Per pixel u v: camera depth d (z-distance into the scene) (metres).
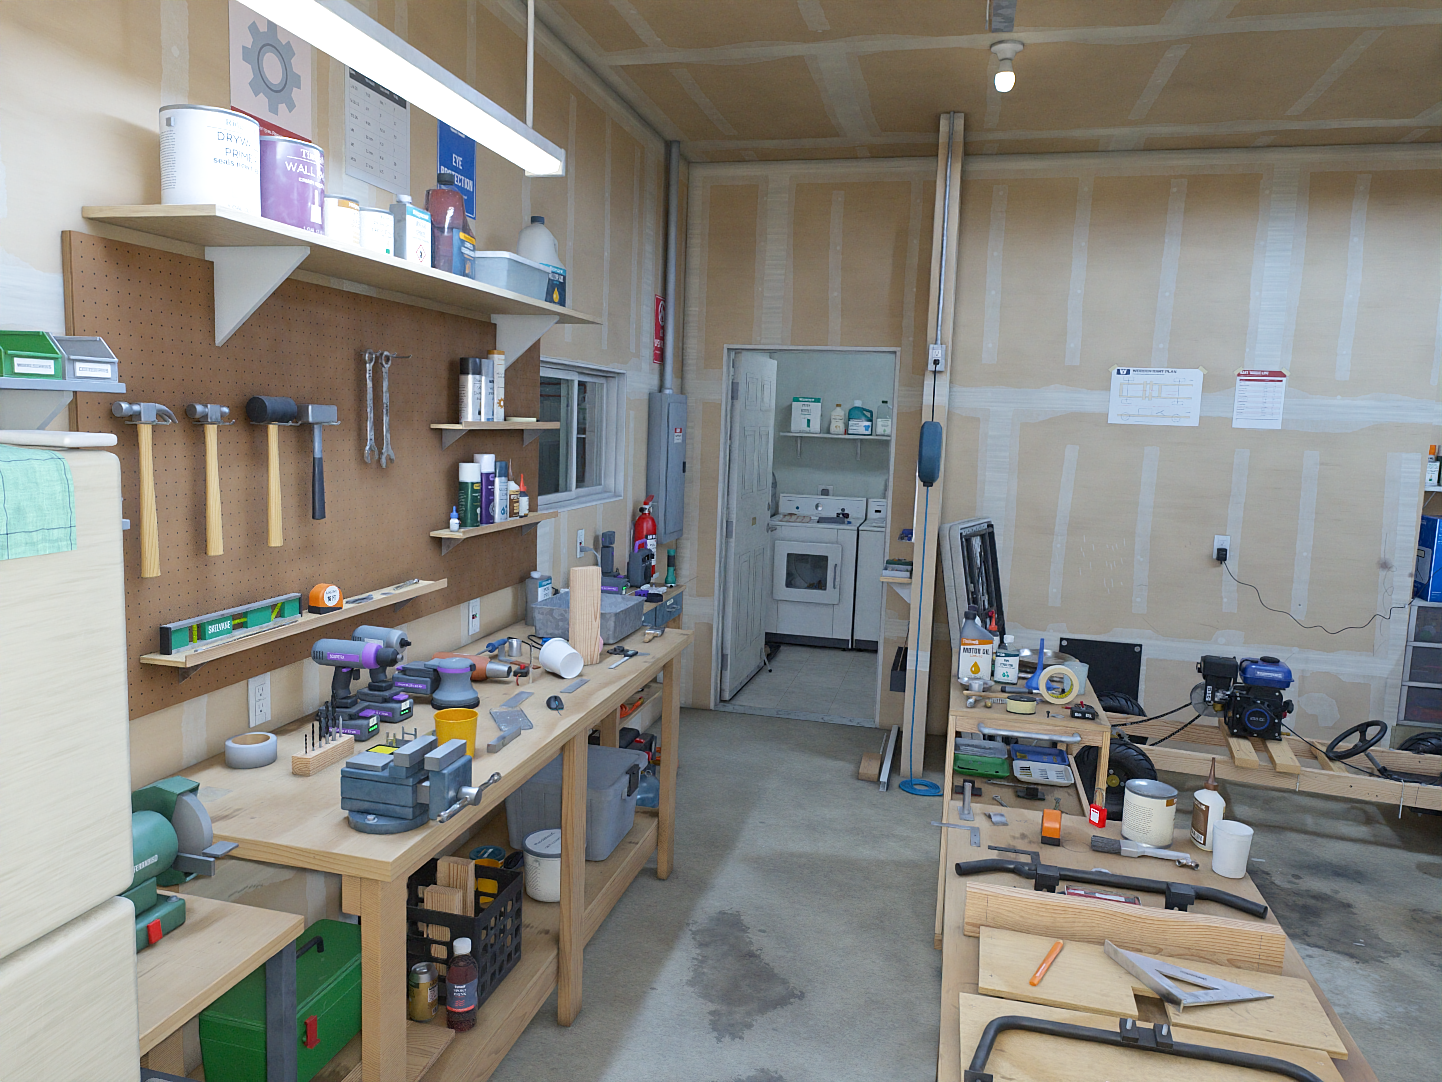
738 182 5.378
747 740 5.213
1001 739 5.030
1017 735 2.812
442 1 2.885
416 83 1.899
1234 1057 1.415
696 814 4.220
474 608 3.307
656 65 3.931
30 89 1.658
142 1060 1.920
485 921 2.411
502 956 2.522
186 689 2.055
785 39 3.614
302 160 2.005
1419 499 4.736
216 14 2.046
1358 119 4.281
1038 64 3.771
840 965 3.088
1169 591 5.054
